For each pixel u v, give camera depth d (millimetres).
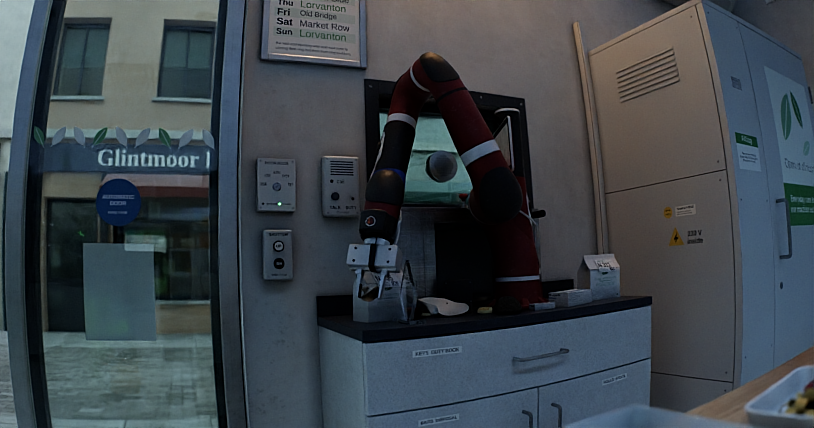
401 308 1345
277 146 1511
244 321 1414
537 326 1301
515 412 1248
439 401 1173
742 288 1322
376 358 1130
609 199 1903
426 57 1405
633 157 1783
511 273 1486
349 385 1222
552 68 1955
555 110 1930
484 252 1846
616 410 1383
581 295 1440
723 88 1400
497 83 1838
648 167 1713
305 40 1574
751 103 1473
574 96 1981
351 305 1521
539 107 1900
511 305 1319
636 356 1434
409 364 1157
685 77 1534
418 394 1156
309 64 1578
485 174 1339
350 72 1627
